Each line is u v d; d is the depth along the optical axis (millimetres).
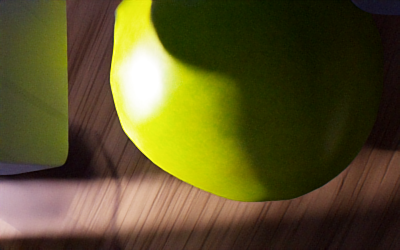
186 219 157
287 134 91
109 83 176
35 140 88
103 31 178
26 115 87
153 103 103
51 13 103
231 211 149
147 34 102
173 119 100
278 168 96
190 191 157
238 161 98
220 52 90
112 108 175
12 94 85
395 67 122
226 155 98
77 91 183
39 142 89
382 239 121
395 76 122
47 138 92
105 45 177
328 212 132
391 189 121
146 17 103
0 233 199
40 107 92
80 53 183
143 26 104
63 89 101
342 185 130
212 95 93
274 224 141
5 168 87
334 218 130
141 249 165
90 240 176
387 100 123
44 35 99
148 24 102
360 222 126
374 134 125
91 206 177
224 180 104
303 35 85
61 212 183
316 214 134
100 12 179
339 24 86
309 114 89
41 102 93
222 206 151
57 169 185
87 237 177
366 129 96
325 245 131
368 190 125
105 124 176
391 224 120
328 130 90
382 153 123
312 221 134
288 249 138
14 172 95
